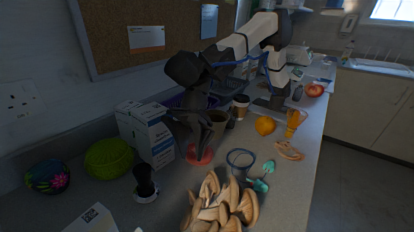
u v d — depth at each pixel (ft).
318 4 6.519
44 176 1.193
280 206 1.319
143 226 1.157
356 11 6.041
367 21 6.275
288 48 5.105
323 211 4.305
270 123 1.889
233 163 1.684
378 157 6.061
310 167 1.675
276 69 2.047
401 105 5.005
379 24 5.847
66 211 1.221
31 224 1.137
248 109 2.600
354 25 6.015
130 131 1.659
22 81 1.196
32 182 1.172
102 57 1.574
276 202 1.346
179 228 1.156
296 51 5.022
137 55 1.864
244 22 3.733
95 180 1.452
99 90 1.695
